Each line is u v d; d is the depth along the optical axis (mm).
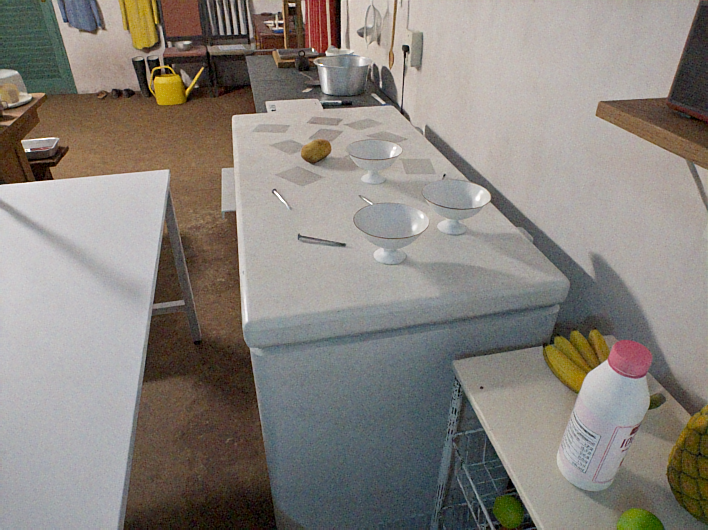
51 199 1519
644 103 640
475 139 1457
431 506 1205
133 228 1368
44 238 1322
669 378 842
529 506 626
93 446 781
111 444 784
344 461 1034
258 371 859
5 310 1065
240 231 1048
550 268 930
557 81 1048
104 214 1437
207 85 5710
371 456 1045
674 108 598
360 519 1168
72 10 4959
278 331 811
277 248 987
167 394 1865
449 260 952
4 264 1216
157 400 1841
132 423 819
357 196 1186
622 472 662
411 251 979
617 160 904
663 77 783
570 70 1002
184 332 2159
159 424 1750
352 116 1716
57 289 1130
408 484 1132
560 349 800
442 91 1653
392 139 1521
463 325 900
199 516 1471
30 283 1149
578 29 964
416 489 1150
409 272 917
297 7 2767
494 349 949
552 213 1122
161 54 5437
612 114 627
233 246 2761
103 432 803
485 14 1312
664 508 620
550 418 738
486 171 1412
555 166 1090
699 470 567
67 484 726
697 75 559
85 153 3947
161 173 1687
